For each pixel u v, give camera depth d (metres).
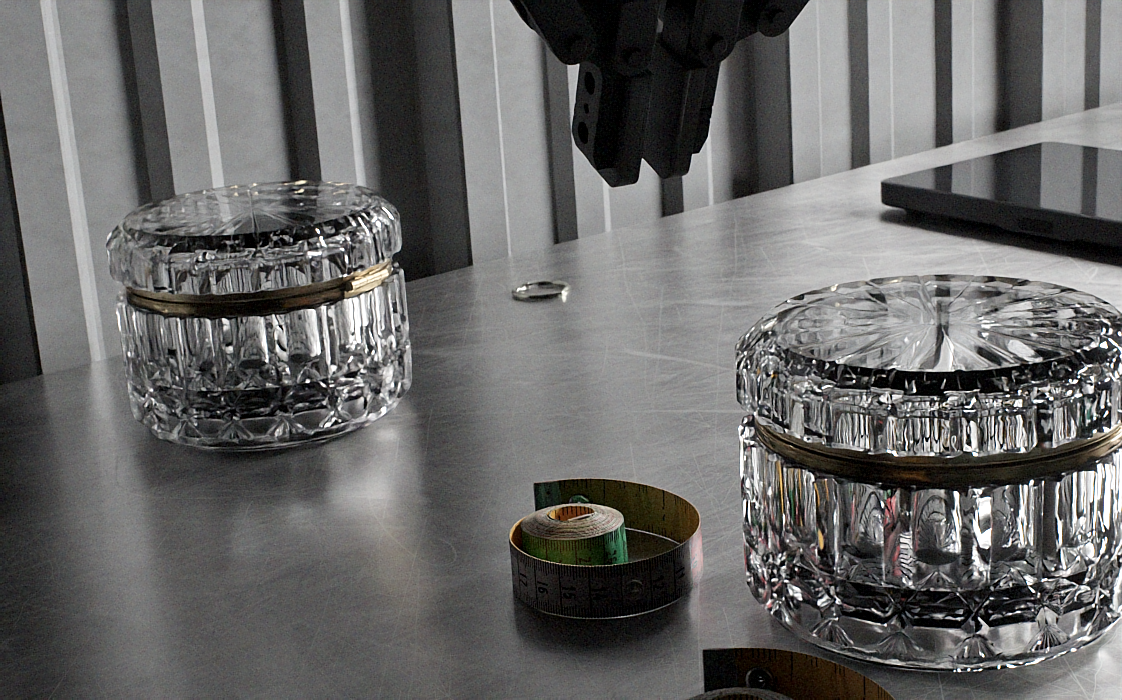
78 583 0.654
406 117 1.055
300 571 0.651
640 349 0.882
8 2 0.876
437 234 1.079
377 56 1.036
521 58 1.099
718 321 0.919
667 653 0.571
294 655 0.587
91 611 0.630
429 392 0.839
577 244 1.095
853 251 1.036
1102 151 1.167
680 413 0.788
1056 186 1.080
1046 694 0.530
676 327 0.914
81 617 0.626
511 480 0.724
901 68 1.313
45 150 0.901
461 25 1.043
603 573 0.594
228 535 0.688
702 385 0.823
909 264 1.001
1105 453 0.542
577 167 1.133
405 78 1.050
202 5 0.962
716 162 1.215
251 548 0.675
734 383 0.823
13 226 0.900
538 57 1.107
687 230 1.112
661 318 0.931
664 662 0.565
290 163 1.013
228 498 0.726
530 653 0.577
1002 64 1.383
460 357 0.889
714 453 0.739
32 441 0.809
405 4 1.041
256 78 0.990
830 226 1.097
